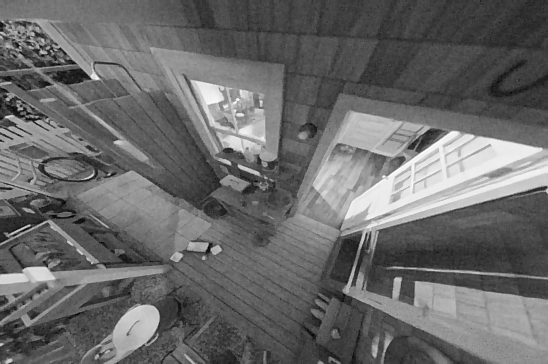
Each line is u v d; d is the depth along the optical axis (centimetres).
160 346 144.6
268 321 158.7
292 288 179.3
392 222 121.8
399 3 40.3
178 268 190.2
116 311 160.8
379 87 56.9
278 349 145.3
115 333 107.8
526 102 44.4
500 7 34.8
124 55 105.7
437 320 57.1
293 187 156.4
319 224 237.9
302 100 74.6
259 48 64.1
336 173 323.0
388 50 48.1
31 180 238.2
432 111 54.8
